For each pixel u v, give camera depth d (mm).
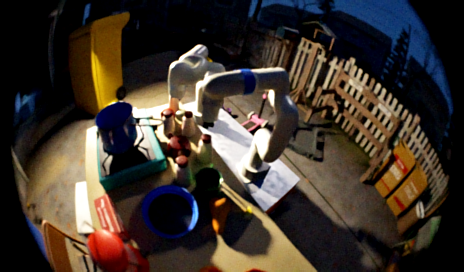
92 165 513
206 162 657
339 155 2017
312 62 2228
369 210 1381
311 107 2174
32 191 521
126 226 402
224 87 489
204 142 601
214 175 573
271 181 899
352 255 976
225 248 435
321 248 1070
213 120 577
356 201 1474
